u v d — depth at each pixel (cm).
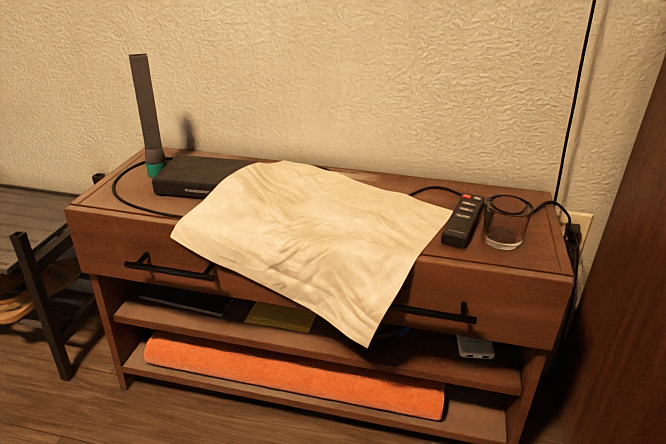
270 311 112.7
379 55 99.1
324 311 90.4
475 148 104.2
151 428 113.8
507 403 109.2
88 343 134.9
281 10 98.8
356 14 96.2
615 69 91.4
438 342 106.9
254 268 90.0
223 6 100.8
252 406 119.2
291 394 112.7
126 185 102.8
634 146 95.8
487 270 81.7
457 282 83.9
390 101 103.1
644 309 82.4
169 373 116.9
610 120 95.9
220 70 107.7
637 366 82.1
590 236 108.4
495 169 105.5
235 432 113.3
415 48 97.0
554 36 90.8
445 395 113.3
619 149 98.2
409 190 103.5
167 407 118.5
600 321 101.0
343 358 102.9
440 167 107.9
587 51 90.9
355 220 91.3
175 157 105.8
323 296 89.3
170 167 101.8
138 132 119.9
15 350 132.3
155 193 99.0
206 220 91.2
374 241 87.1
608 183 101.9
